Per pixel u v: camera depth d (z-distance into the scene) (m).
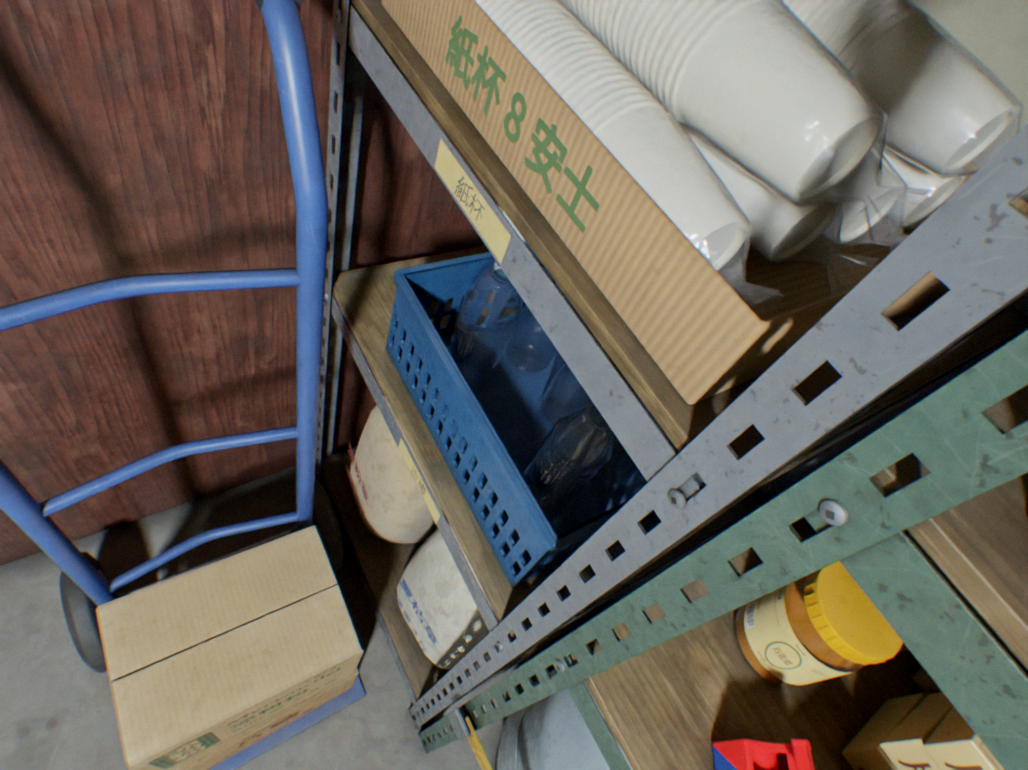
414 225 0.891
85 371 0.797
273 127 0.654
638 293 0.341
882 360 0.217
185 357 0.871
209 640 0.772
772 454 0.269
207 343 0.870
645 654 0.508
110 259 0.683
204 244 0.731
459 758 1.091
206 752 0.858
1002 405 0.279
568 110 0.350
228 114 0.618
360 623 1.178
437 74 0.462
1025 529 0.233
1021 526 0.233
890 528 0.231
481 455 0.606
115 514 1.108
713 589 0.325
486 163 0.415
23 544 1.039
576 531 0.536
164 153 0.617
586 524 0.560
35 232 0.615
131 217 0.655
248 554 0.848
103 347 0.780
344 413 1.236
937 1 0.509
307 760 1.026
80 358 0.775
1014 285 0.179
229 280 0.484
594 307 0.359
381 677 1.132
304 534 0.886
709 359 0.310
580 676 0.486
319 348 0.592
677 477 0.325
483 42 0.402
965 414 0.199
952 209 0.187
